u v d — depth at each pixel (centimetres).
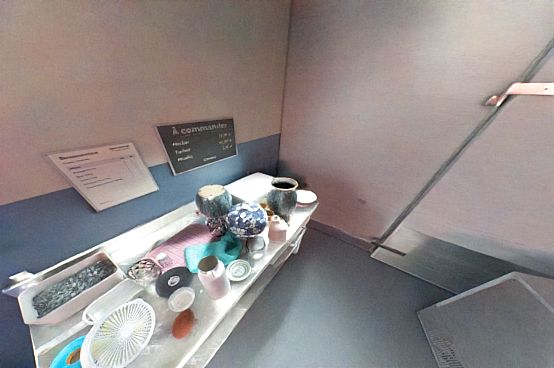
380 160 114.0
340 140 121.8
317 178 150.9
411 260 132.9
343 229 166.2
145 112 63.1
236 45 80.6
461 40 71.4
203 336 49.3
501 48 67.3
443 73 78.9
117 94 55.0
